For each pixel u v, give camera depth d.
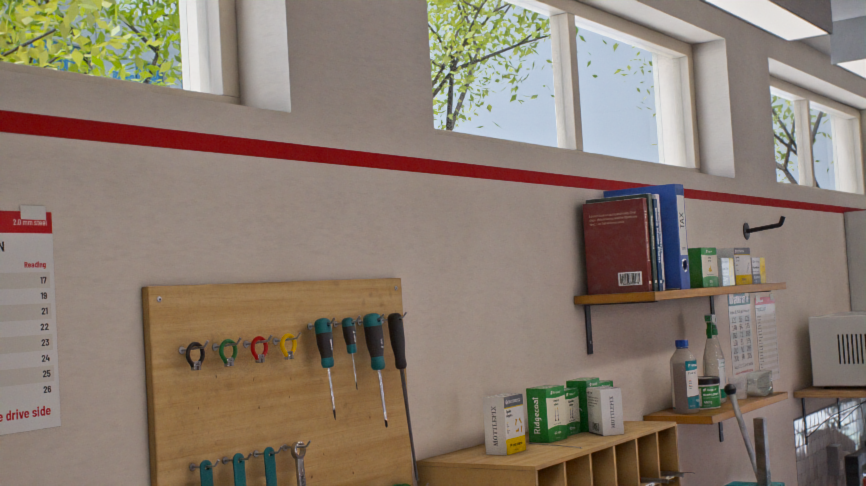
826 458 4.464
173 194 1.773
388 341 2.171
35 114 1.574
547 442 2.391
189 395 1.747
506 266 2.582
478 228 2.496
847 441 4.723
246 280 1.891
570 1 3.210
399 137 2.278
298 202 2.013
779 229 4.207
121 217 1.685
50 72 1.745
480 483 2.155
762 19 1.731
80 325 1.610
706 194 3.628
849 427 4.761
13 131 1.543
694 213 3.534
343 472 2.034
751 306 3.896
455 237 2.418
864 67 2.190
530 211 2.691
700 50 3.931
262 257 1.927
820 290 4.577
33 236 1.556
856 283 4.912
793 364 4.223
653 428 2.530
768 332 4.015
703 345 3.514
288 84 2.018
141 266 1.709
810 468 4.288
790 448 4.123
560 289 2.783
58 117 1.605
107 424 1.636
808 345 4.391
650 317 3.206
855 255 4.915
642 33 3.607
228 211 1.868
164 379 1.709
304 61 2.055
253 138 1.930
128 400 1.670
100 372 1.633
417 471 2.240
